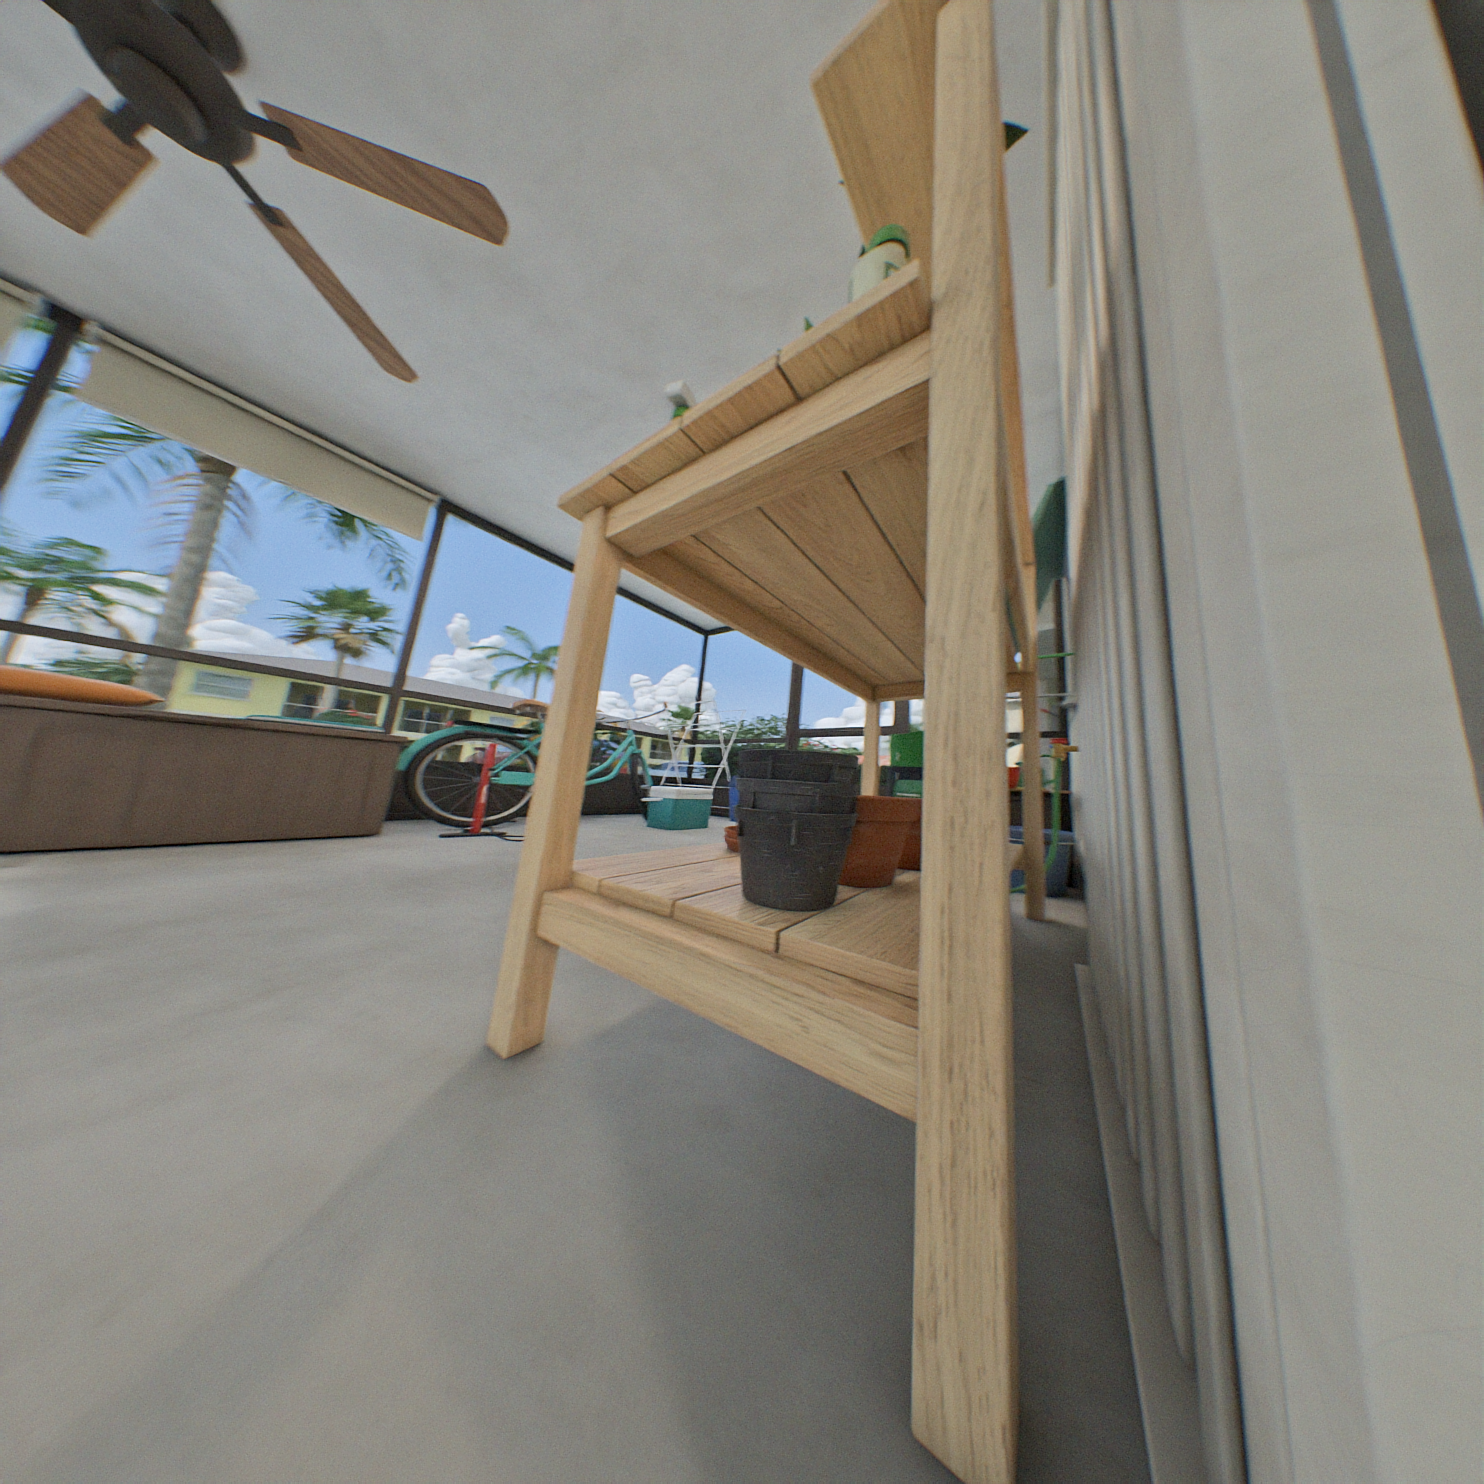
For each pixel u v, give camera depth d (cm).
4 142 112.0
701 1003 31.7
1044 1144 36.3
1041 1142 36.5
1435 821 6.8
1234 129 10.3
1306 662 7.9
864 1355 22.0
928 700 25.5
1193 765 16.8
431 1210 28.0
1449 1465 5.7
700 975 32.3
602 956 39.0
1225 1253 17.3
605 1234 27.2
